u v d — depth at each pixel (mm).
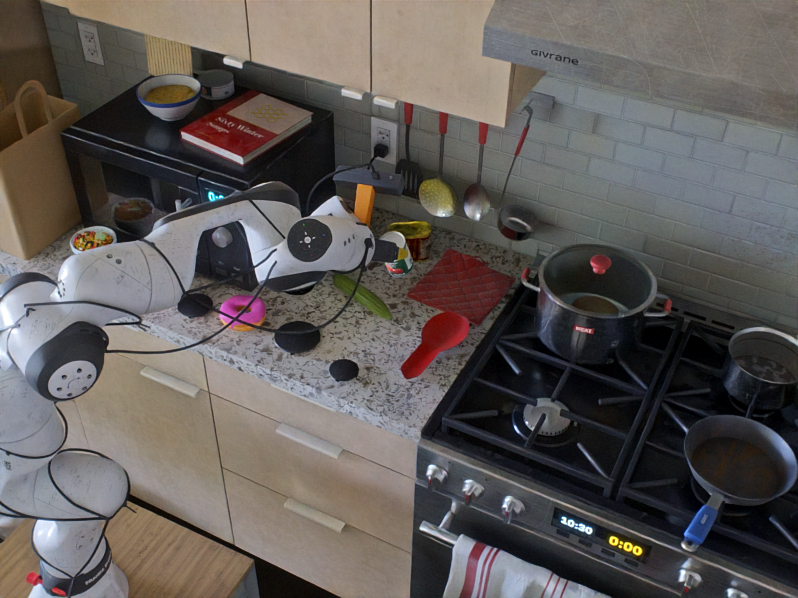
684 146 1884
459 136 2135
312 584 2572
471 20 1588
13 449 1363
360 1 1672
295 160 2090
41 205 2187
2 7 2442
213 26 1871
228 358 1977
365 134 2267
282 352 1973
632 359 1986
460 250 2257
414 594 2106
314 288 2139
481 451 1764
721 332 1989
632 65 1328
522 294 2124
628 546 1663
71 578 1599
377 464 1991
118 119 2141
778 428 1838
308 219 1433
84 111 2722
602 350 1870
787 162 1802
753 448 1731
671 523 1642
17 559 1800
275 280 1488
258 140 2028
